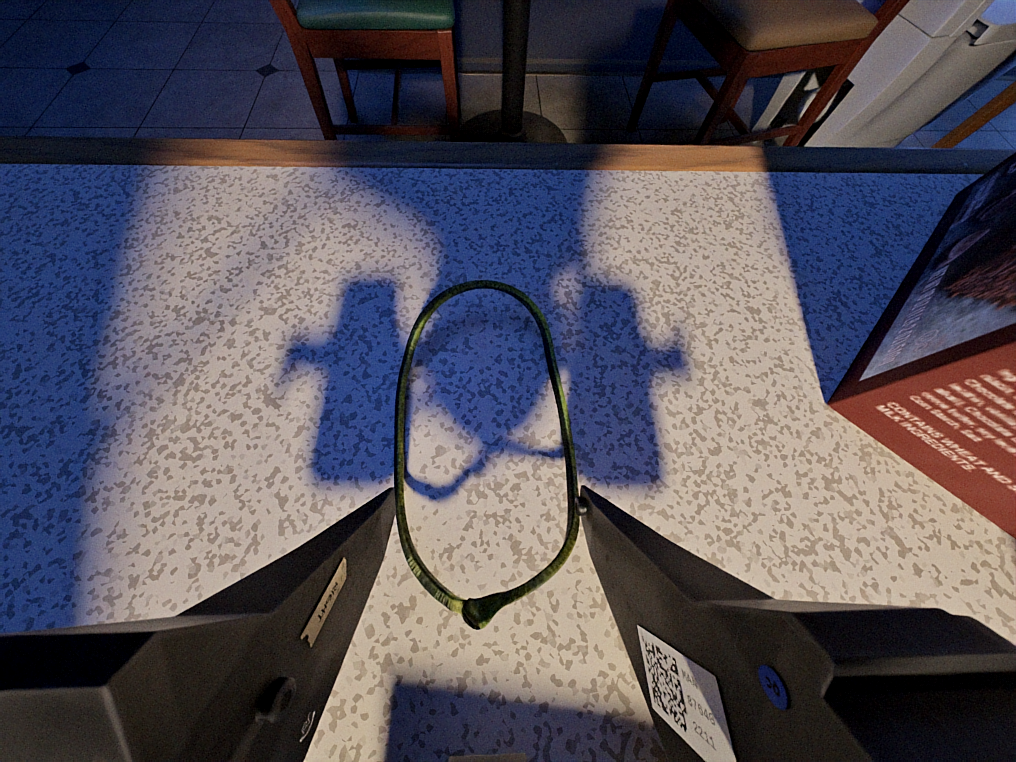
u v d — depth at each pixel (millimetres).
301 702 70
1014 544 134
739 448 146
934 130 1477
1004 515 131
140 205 191
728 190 209
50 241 179
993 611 125
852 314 175
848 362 164
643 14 1805
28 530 127
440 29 857
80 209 188
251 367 155
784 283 182
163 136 1322
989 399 111
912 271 183
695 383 158
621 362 161
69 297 166
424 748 106
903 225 201
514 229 192
